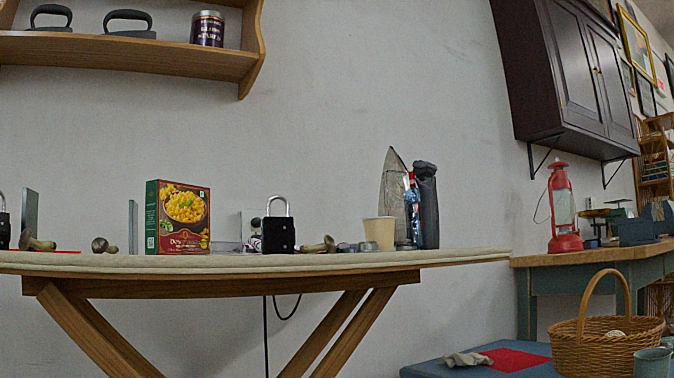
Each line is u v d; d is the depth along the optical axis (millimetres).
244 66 984
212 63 951
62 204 821
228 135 1053
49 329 761
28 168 785
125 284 552
